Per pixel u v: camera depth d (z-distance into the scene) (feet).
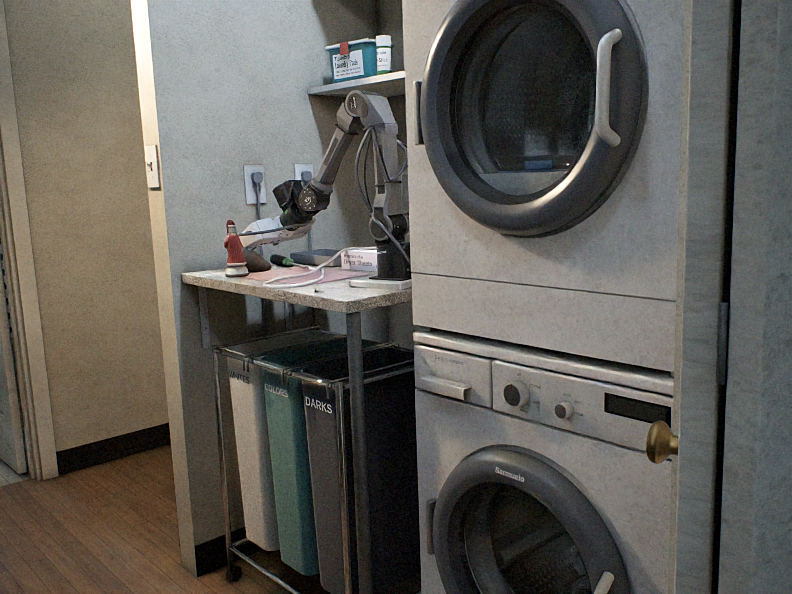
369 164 8.269
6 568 7.611
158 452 10.722
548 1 3.811
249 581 7.207
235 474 7.500
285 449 6.260
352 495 5.754
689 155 1.728
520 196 4.144
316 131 7.746
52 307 9.745
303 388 5.905
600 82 3.435
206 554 7.356
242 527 7.620
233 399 6.810
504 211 4.156
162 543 8.023
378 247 5.646
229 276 6.383
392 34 7.984
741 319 1.700
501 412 4.604
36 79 9.341
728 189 1.712
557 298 4.160
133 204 10.333
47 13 9.350
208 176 6.975
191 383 7.070
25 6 9.174
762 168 1.613
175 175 6.755
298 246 7.738
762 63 1.586
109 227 10.141
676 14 3.431
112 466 10.252
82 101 9.740
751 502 1.732
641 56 3.615
